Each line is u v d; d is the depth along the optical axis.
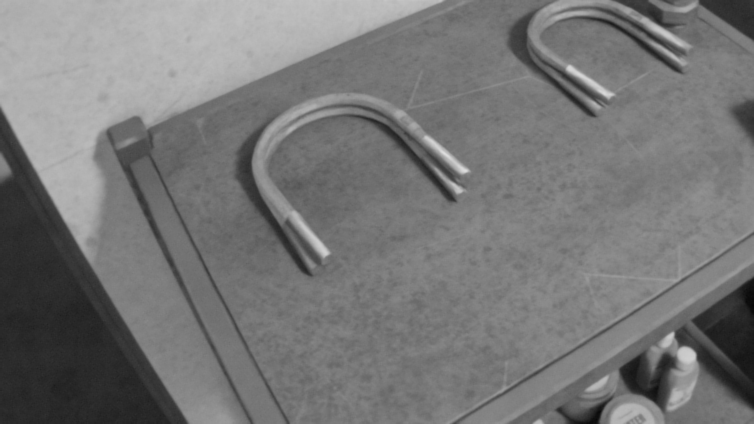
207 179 0.699
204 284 0.621
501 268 0.611
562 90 0.746
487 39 0.807
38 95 0.689
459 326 0.578
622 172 0.670
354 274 0.617
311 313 0.594
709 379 1.043
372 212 0.659
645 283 0.591
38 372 2.706
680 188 0.653
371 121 0.735
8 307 2.915
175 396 1.032
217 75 0.783
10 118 0.685
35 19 0.647
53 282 2.987
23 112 0.690
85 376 2.686
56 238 0.980
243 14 0.759
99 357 2.739
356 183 0.683
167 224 0.668
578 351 0.555
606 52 0.781
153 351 0.960
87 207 0.788
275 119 0.713
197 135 0.740
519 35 0.808
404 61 0.792
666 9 0.767
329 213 0.662
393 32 0.828
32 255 3.090
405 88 0.764
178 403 1.044
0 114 0.843
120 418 2.566
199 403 1.067
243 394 0.552
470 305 0.590
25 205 3.289
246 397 0.550
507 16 0.832
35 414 2.588
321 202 0.671
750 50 0.771
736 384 1.037
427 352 0.565
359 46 0.815
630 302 0.581
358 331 0.581
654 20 0.800
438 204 0.660
